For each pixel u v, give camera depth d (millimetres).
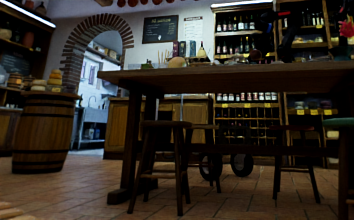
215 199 1737
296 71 1481
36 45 5591
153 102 2146
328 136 3524
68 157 4340
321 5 4274
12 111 4321
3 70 4519
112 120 4231
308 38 4364
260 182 2377
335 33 4287
